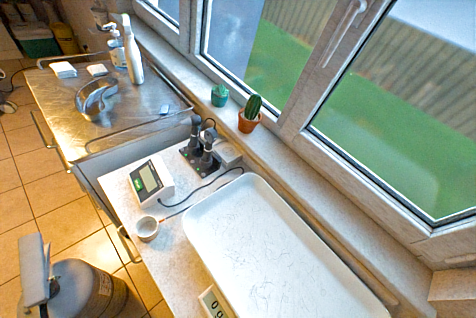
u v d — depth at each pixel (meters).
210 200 0.575
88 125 0.674
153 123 0.745
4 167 1.396
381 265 0.518
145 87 0.869
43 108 0.678
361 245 0.542
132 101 0.795
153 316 1.076
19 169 1.410
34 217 1.247
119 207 0.580
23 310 0.569
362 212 0.615
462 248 0.446
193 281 0.506
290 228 0.599
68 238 1.215
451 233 0.450
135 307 1.083
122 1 1.103
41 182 1.387
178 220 0.594
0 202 1.257
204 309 0.448
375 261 0.522
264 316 0.449
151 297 1.125
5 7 2.023
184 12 0.807
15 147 1.506
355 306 0.503
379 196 0.538
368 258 0.523
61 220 1.268
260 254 0.533
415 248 0.524
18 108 1.734
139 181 0.591
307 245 0.575
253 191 0.654
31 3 2.223
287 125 0.664
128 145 0.696
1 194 1.286
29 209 1.267
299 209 0.668
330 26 0.470
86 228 1.270
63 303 0.599
